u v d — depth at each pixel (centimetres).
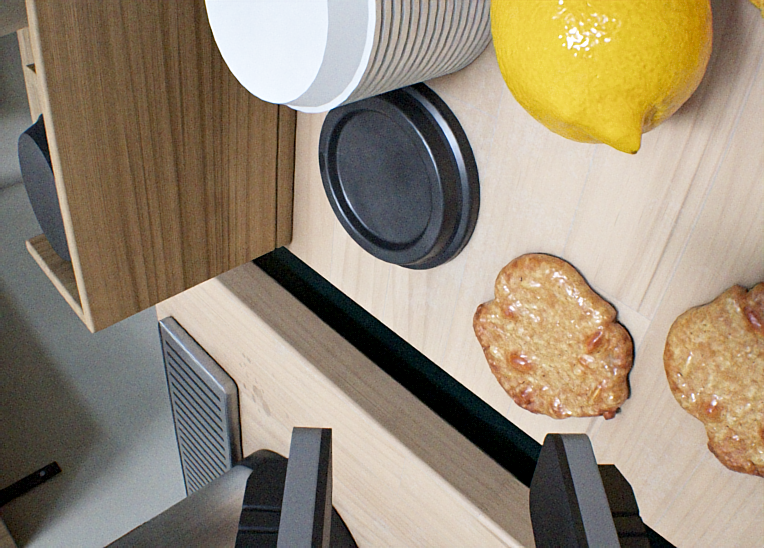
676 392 23.5
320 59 19.8
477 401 46.5
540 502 11.9
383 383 44.3
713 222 20.8
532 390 28.7
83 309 32.0
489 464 40.0
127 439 111.3
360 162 31.0
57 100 25.0
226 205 34.7
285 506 10.1
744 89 18.4
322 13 18.9
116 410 115.8
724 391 21.8
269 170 35.7
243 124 32.7
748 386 21.0
